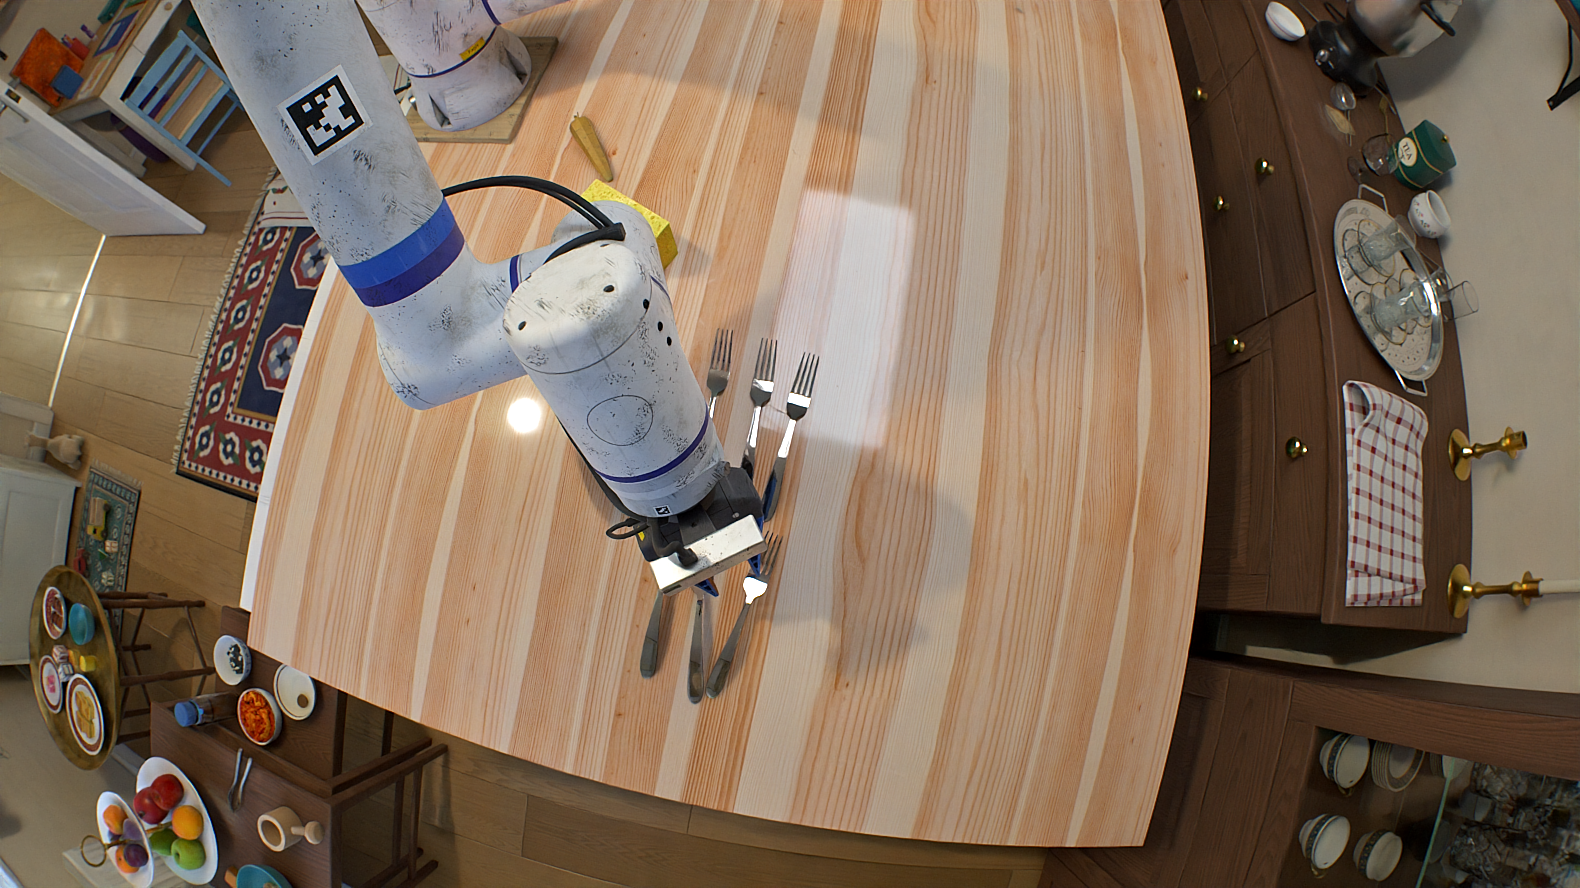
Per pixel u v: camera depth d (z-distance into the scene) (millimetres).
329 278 789
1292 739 651
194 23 1691
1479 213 613
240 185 1726
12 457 1343
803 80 828
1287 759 647
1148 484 720
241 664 1037
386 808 1365
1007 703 677
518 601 704
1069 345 753
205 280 1658
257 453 1532
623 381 371
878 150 804
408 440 740
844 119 814
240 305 1623
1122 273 771
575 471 731
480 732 676
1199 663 935
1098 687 677
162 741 899
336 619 699
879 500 721
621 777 667
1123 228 784
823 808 659
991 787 659
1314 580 681
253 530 723
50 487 1373
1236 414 945
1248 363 928
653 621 680
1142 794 649
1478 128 572
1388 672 775
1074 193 793
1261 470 852
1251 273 916
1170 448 728
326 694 1054
